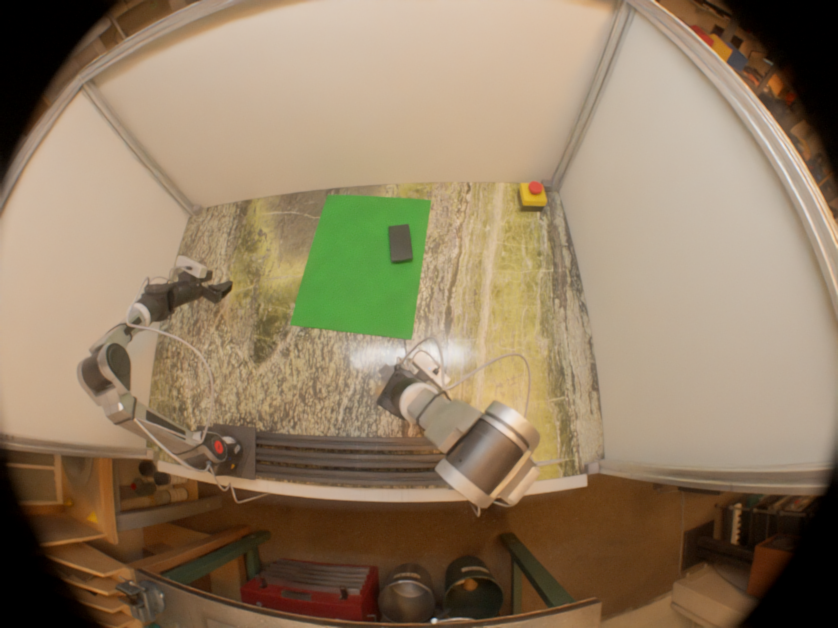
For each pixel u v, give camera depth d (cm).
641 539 127.9
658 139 44.2
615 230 64.9
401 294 84.2
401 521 139.3
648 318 54.9
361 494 69.7
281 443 70.5
